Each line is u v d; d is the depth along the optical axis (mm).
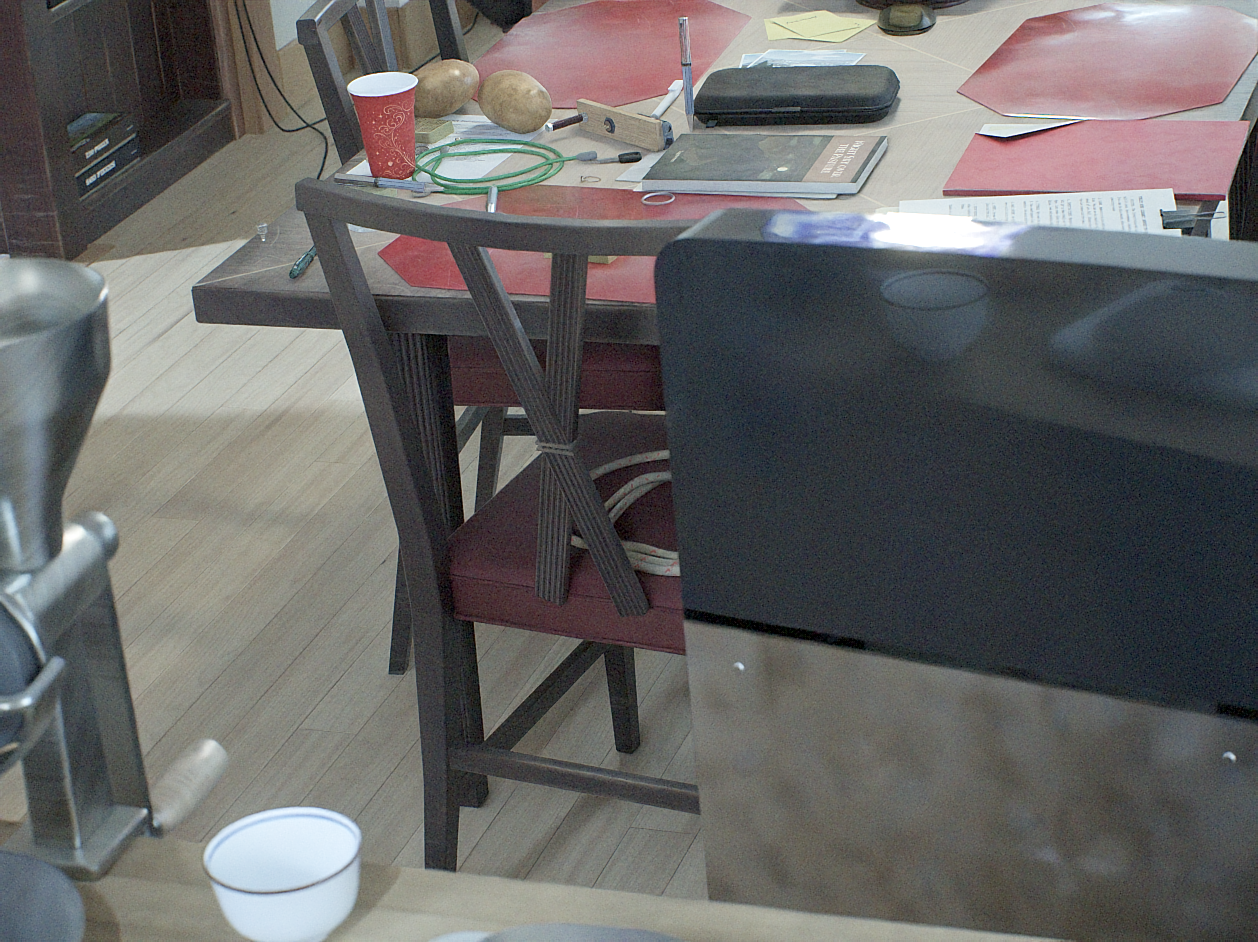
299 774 3614
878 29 3701
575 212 3152
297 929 1570
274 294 3022
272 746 3685
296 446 4553
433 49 6508
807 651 1919
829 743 1941
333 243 2889
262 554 4204
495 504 3195
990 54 3561
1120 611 1787
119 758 1764
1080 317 1719
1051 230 1760
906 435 1813
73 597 1645
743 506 1897
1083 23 3640
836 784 1953
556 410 2863
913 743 1907
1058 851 1884
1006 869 1911
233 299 3041
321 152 5919
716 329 1851
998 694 1858
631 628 3004
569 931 1536
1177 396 1708
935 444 1805
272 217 5573
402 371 3258
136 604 4091
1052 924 1911
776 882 2014
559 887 1632
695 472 1905
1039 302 1728
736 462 1886
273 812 1630
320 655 3901
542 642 3880
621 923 1594
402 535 3056
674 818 3442
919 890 1954
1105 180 3084
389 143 3284
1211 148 3149
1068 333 1727
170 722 3766
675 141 3302
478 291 2813
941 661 1894
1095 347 1722
